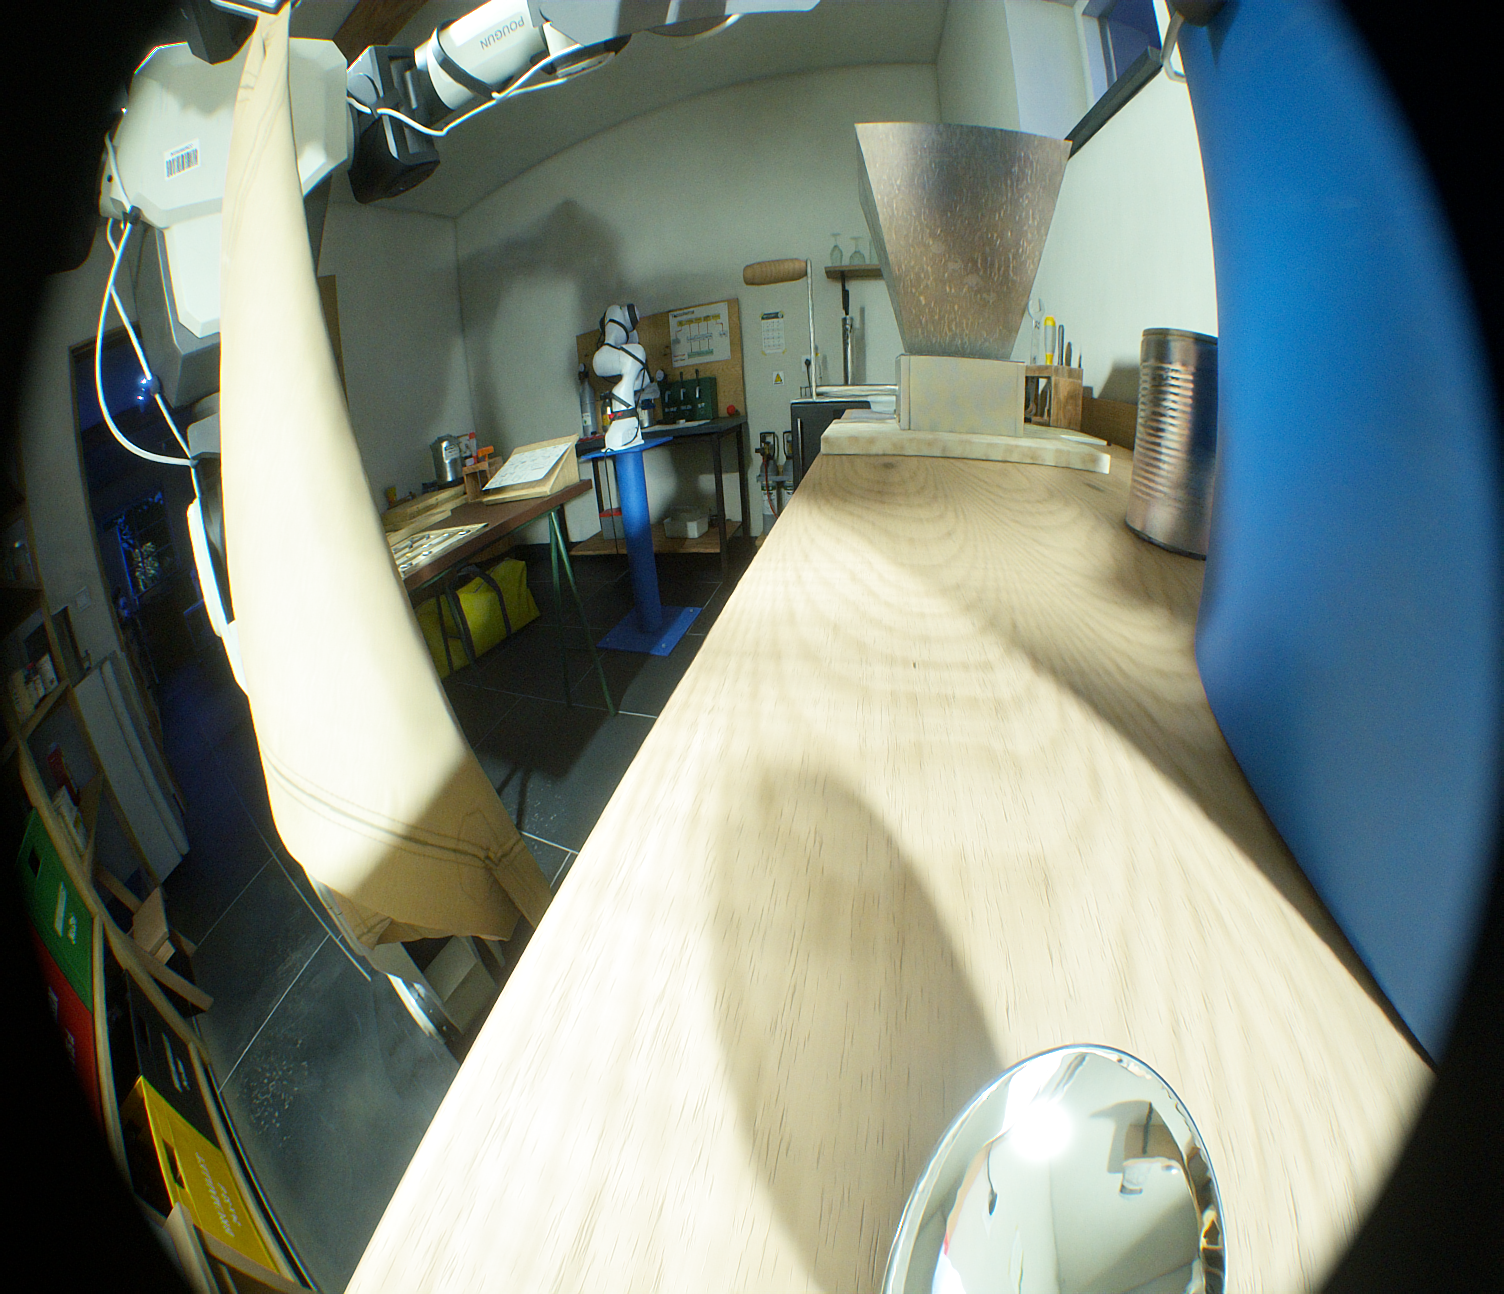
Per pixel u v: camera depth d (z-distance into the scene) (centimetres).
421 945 48.1
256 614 11.3
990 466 41.0
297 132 16.1
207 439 19.5
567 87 170.3
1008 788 8.8
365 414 225.6
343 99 19.6
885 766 9.9
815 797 9.4
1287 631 5.3
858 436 47.1
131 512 222.5
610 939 6.9
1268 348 5.0
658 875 8.0
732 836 8.7
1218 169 5.2
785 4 10.2
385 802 16.2
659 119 217.3
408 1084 48.6
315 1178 33.4
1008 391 45.6
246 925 73.6
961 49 120.6
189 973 49.0
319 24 49.6
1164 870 6.1
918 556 20.8
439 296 271.7
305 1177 32.2
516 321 291.1
